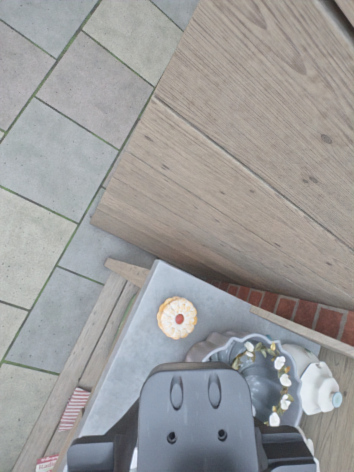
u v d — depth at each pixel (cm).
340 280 42.7
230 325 49.5
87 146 121.2
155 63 138.6
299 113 15.6
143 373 41.5
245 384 10.1
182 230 56.2
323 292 55.4
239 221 36.7
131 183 40.9
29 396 107.2
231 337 38.1
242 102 16.6
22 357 106.6
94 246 121.0
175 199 39.3
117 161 127.3
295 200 25.1
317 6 10.4
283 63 13.1
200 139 22.2
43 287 111.2
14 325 105.8
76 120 119.5
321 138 16.6
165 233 67.2
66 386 90.4
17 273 106.9
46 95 114.2
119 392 39.7
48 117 114.3
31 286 109.0
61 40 117.8
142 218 61.8
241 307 50.9
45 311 111.0
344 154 17.1
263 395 49.6
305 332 47.5
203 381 10.1
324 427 52.3
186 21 148.3
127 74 131.3
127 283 101.4
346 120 14.7
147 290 42.3
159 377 10.0
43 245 111.6
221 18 12.4
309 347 59.2
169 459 9.1
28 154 110.3
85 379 93.2
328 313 66.2
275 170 21.9
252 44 12.9
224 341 39.2
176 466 9.0
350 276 38.8
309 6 10.5
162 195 40.1
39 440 86.2
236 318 50.2
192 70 15.9
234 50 13.6
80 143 119.9
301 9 10.7
